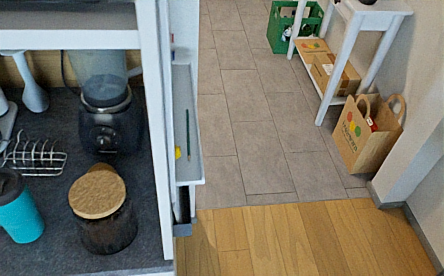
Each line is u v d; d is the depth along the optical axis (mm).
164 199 592
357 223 1922
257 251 1764
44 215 807
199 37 3101
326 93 2240
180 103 895
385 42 1987
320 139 2346
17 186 653
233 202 1952
